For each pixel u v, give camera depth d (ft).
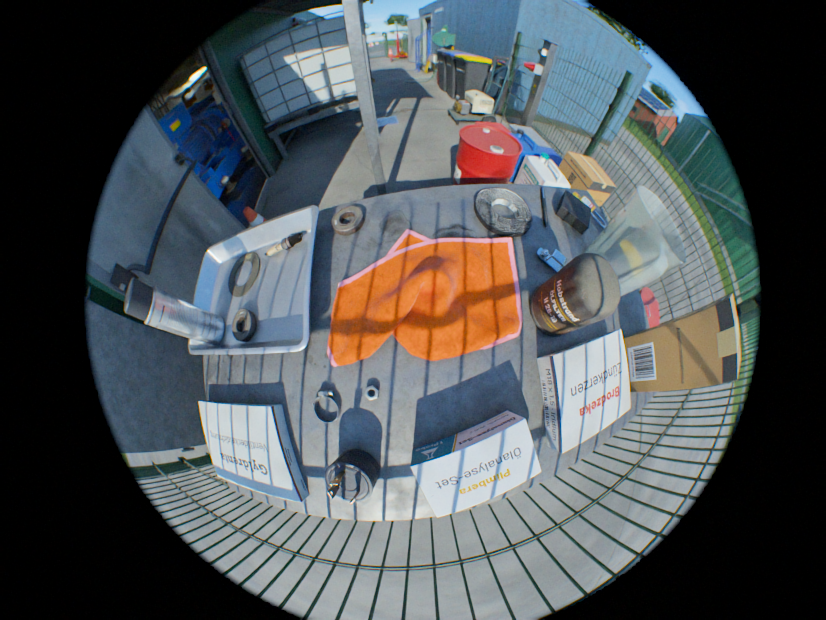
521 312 1.017
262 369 0.915
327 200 4.908
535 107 4.517
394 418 0.867
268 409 0.755
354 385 0.914
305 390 0.895
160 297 0.441
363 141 5.904
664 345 0.574
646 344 0.722
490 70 4.467
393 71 11.102
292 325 0.994
